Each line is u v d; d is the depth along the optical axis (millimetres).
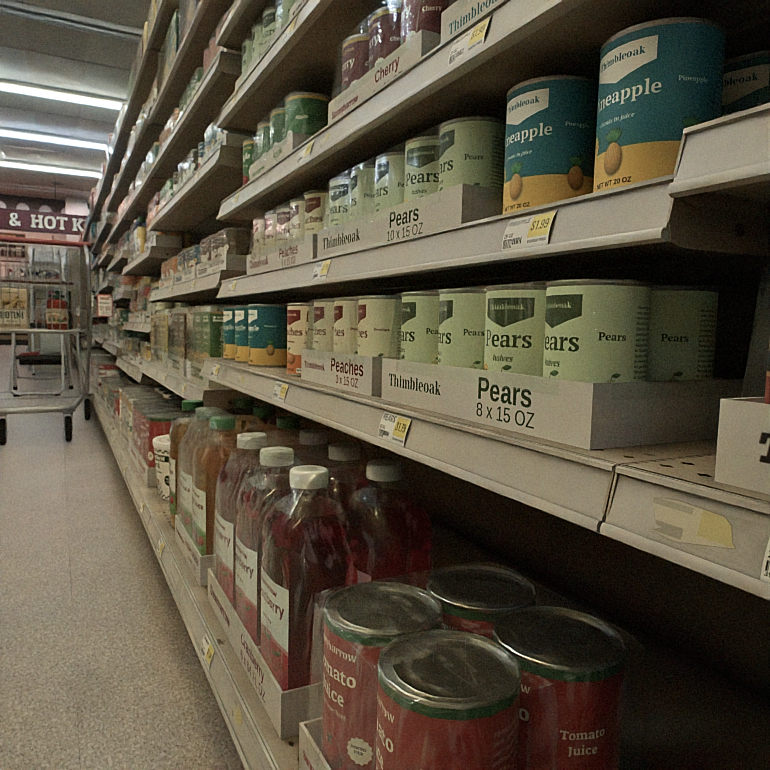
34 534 1715
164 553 1236
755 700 751
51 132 10638
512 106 561
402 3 737
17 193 15895
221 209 1430
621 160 454
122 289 3898
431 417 571
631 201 415
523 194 552
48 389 5263
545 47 539
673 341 477
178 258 2116
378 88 733
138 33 6769
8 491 2135
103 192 5230
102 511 1935
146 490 1623
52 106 9331
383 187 789
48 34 6977
